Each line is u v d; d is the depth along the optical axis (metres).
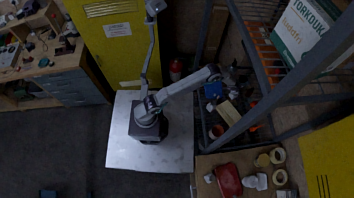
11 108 1.849
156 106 0.751
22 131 1.906
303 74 0.240
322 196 0.392
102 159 1.826
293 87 0.272
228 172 0.948
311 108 0.752
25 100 1.891
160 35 1.922
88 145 1.882
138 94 1.200
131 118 0.904
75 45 1.330
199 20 1.756
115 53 1.440
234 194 0.896
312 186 0.443
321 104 0.681
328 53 0.183
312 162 0.454
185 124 1.121
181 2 1.525
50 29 1.337
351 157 0.307
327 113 0.615
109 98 2.027
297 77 0.256
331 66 0.327
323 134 0.412
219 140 0.762
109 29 1.180
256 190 0.916
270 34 0.445
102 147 1.880
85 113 2.040
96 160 1.818
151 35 0.952
